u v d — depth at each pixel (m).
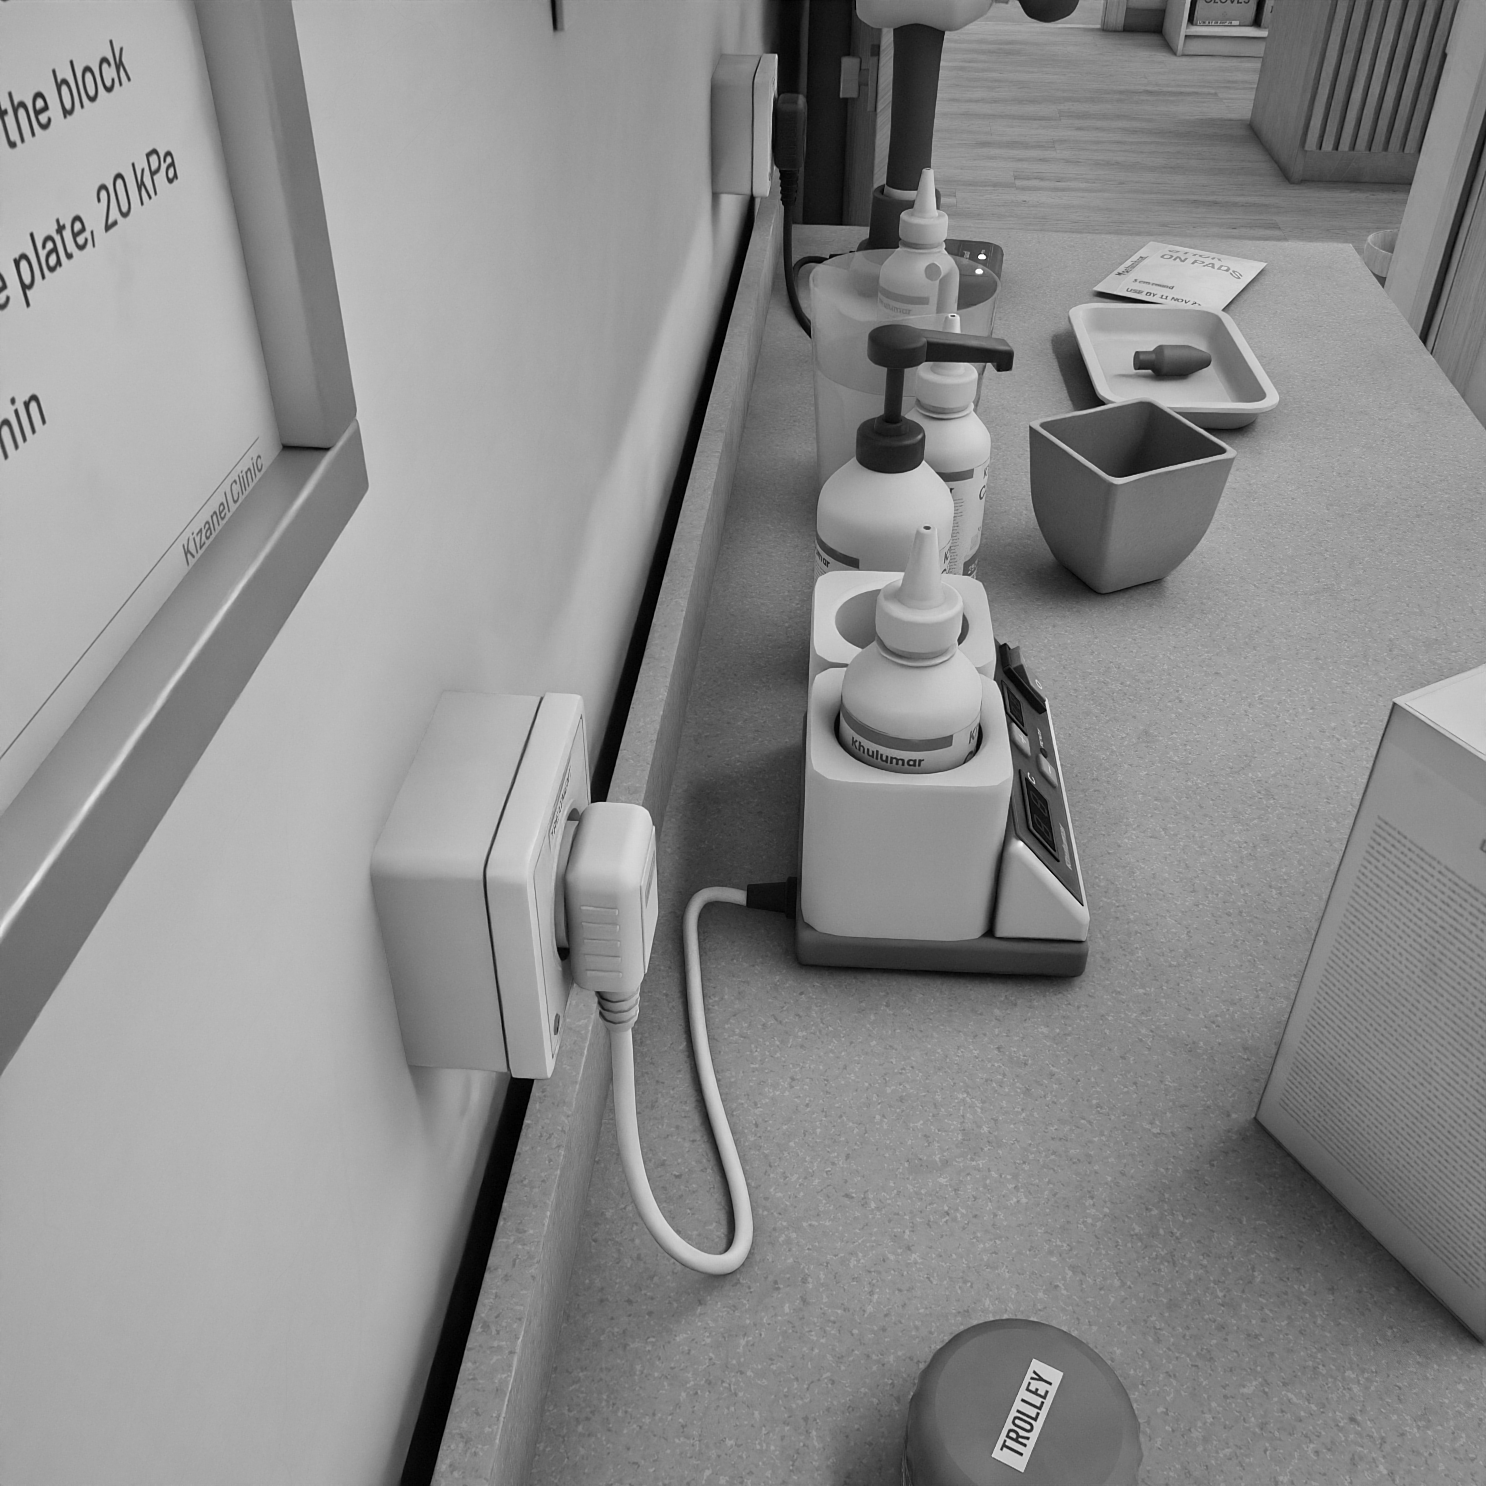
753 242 1.213
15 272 0.184
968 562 0.852
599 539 0.668
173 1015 0.260
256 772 0.291
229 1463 0.298
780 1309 0.508
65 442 0.198
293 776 0.310
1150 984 0.632
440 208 0.392
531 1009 0.389
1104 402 1.110
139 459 0.218
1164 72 5.737
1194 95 5.454
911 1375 0.490
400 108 0.354
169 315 0.225
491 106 0.437
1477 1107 0.471
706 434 0.923
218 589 0.232
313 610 0.316
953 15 1.154
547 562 0.557
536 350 0.517
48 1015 0.218
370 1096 0.377
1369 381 1.145
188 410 0.233
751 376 1.110
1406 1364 0.494
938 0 1.146
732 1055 0.599
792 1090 0.585
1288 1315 0.508
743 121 1.015
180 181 0.226
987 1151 0.562
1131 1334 0.502
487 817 0.378
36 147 0.187
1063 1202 0.544
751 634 0.850
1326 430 1.074
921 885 0.602
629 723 0.679
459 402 0.422
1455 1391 0.487
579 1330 0.502
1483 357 2.483
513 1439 0.431
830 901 0.611
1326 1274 0.521
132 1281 0.250
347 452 0.278
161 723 0.209
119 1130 0.242
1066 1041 0.606
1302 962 0.643
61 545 0.198
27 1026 0.178
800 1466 0.465
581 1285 0.515
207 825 0.269
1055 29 6.344
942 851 0.590
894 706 0.570
